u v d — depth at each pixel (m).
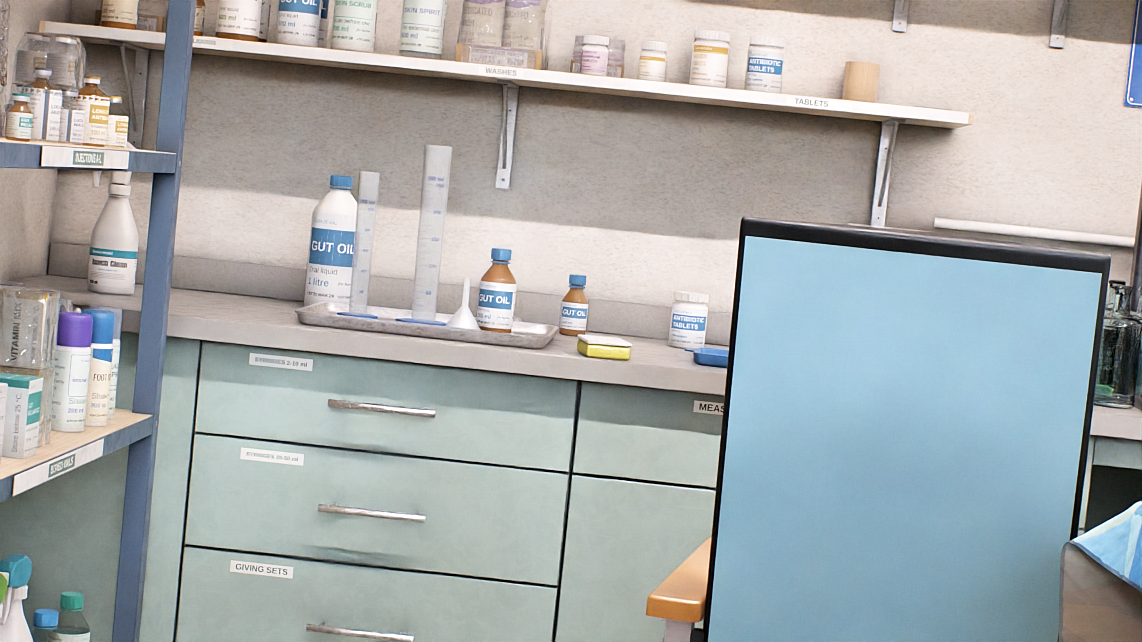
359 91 3.968
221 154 3.990
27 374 2.855
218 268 3.985
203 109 3.987
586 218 3.957
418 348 3.371
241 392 3.428
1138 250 3.637
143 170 3.110
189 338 3.392
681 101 3.925
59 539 3.459
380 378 3.413
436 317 3.705
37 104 2.770
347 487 3.426
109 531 3.453
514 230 3.966
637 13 3.930
